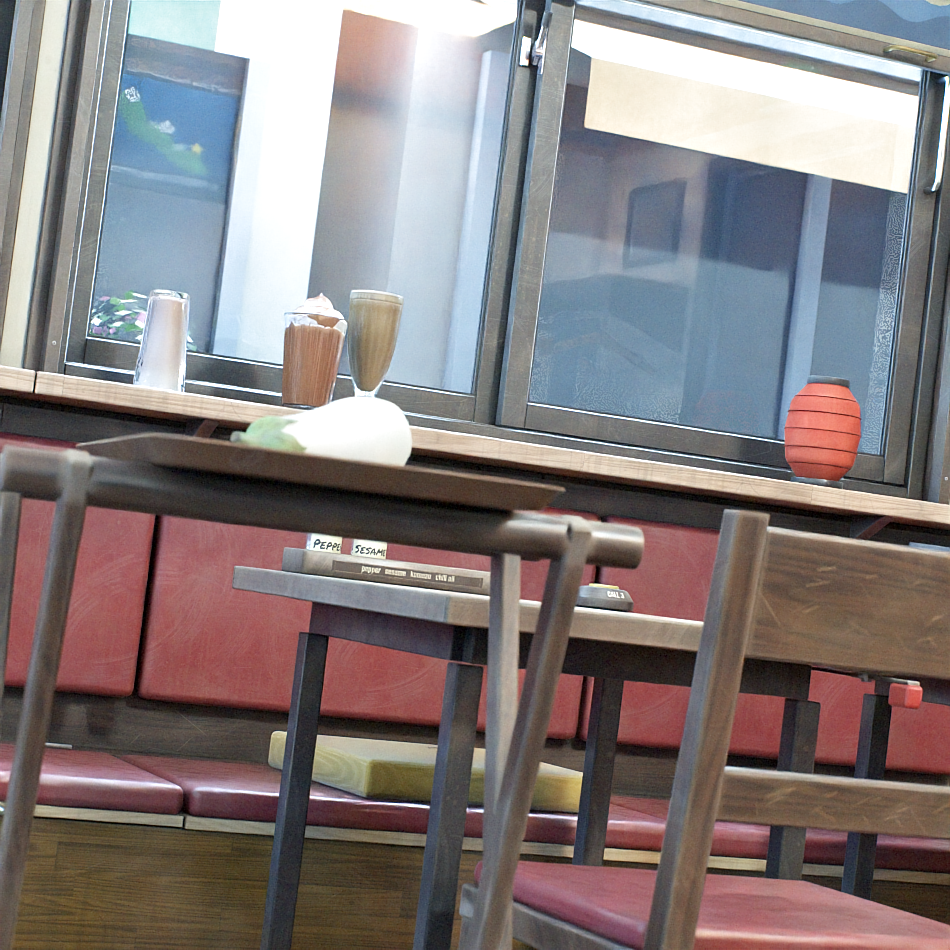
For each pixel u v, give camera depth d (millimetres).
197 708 3332
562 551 1739
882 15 3761
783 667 2553
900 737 3738
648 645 2376
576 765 3560
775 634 1996
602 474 3410
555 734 3509
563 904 2167
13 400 3253
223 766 3185
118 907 2844
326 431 1855
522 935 2221
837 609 2017
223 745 3347
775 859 2558
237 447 1586
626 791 3592
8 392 3138
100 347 3370
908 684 2441
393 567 2905
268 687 3335
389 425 1891
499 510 1735
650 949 2003
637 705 3559
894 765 3735
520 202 3620
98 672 3241
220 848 2893
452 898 2402
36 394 3107
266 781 3045
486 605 2307
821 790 2034
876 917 2255
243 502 1668
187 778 2959
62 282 3244
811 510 3718
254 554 3326
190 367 3421
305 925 2935
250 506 1671
